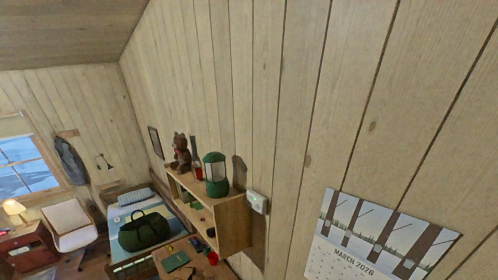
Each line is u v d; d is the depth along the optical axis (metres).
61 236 2.967
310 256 0.727
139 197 3.222
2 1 0.918
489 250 0.335
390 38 0.346
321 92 0.481
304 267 0.786
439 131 0.337
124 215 2.922
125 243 2.062
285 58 0.531
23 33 1.303
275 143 0.679
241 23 0.617
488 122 0.289
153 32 1.243
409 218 0.415
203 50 0.845
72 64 2.407
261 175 0.811
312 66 0.478
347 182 0.507
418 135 0.360
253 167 0.839
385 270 0.501
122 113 2.902
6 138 2.447
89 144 2.903
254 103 0.695
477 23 0.269
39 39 1.449
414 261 0.437
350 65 0.410
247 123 0.769
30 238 2.794
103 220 3.554
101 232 3.612
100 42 1.728
